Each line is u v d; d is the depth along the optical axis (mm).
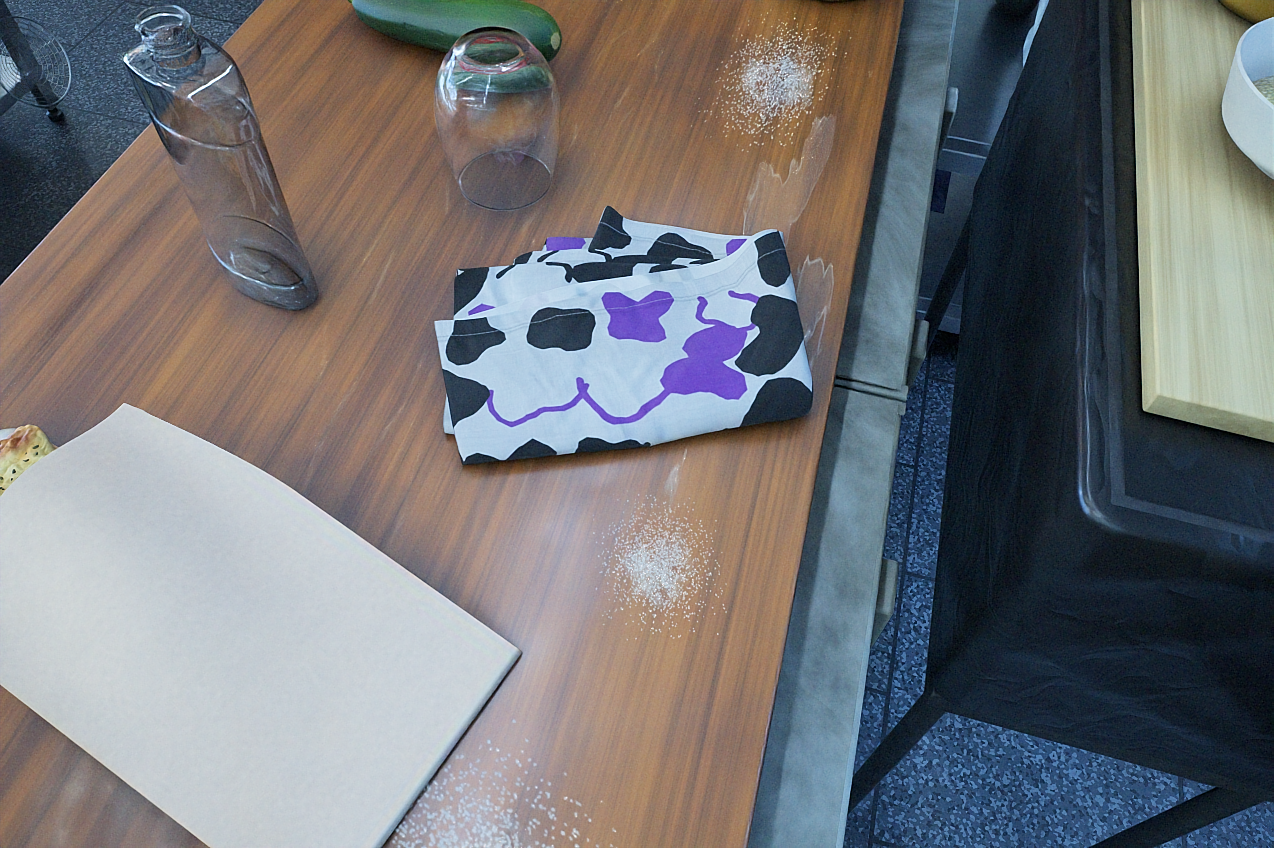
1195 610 508
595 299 602
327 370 586
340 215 667
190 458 494
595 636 489
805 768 521
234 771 426
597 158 712
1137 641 542
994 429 685
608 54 791
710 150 722
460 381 569
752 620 497
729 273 616
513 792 443
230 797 421
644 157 714
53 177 1892
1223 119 607
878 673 1343
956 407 833
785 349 568
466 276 619
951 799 1245
